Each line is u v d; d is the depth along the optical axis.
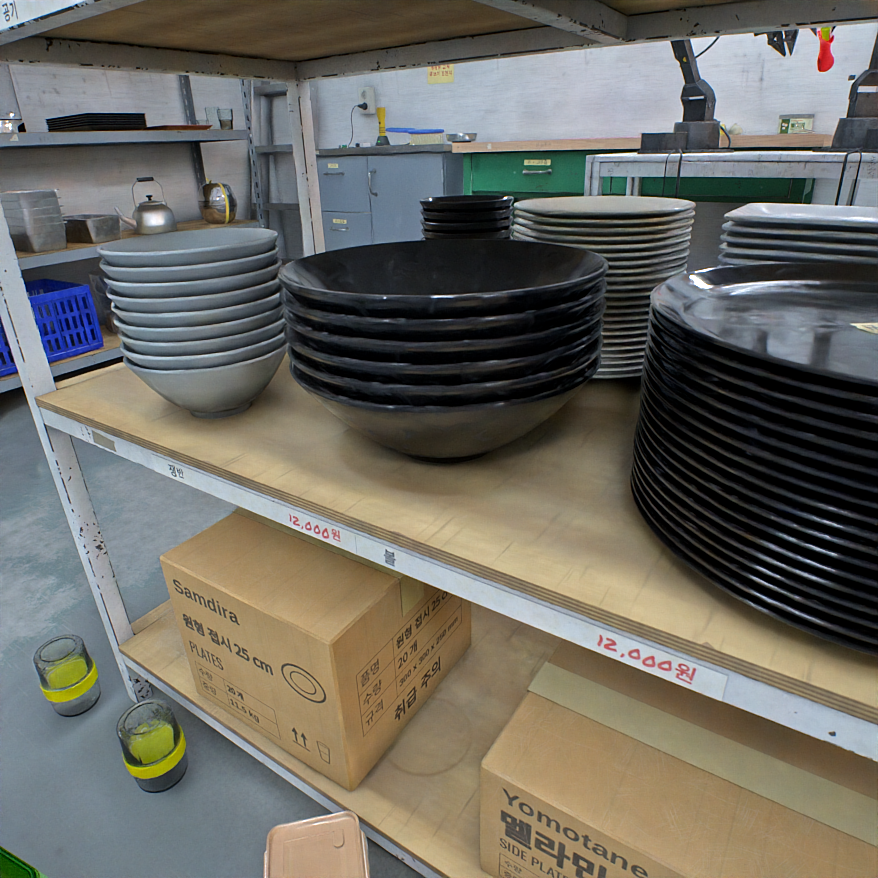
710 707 0.638
